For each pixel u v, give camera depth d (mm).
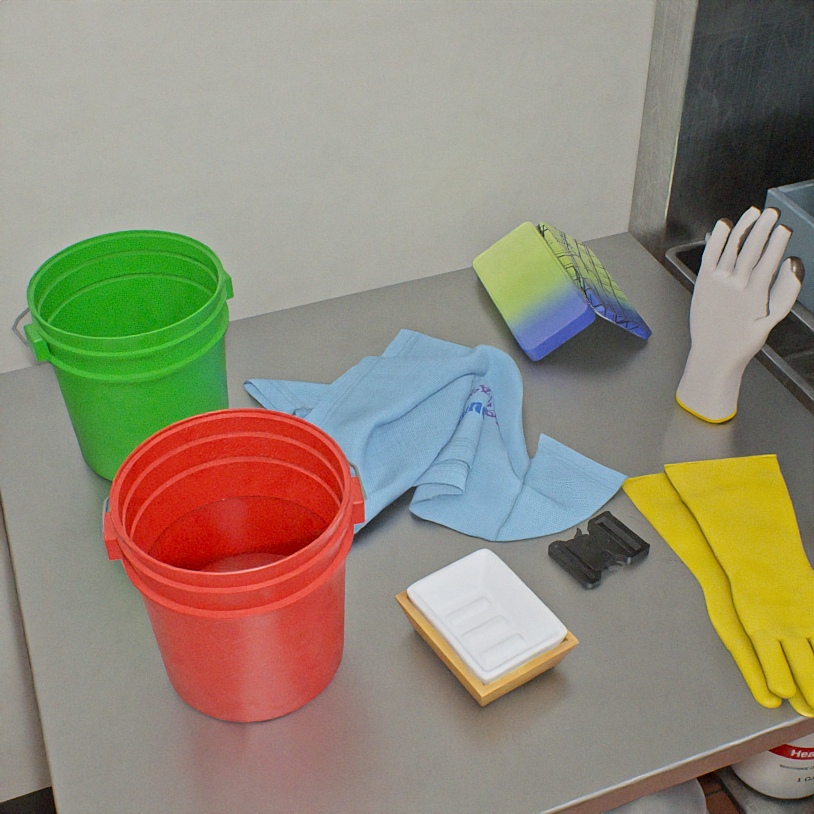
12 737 1734
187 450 957
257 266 1401
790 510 1110
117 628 1029
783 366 1319
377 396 1214
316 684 960
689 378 1223
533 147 1444
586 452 1196
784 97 1427
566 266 1351
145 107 1234
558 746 934
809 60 1407
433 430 1180
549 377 1288
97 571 1079
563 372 1295
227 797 903
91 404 1096
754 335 1143
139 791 907
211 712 952
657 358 1312
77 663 1000
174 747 937
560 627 963
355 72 1298
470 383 1238
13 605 1581
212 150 1291
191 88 1240
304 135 1321
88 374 1064
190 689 943
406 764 923
